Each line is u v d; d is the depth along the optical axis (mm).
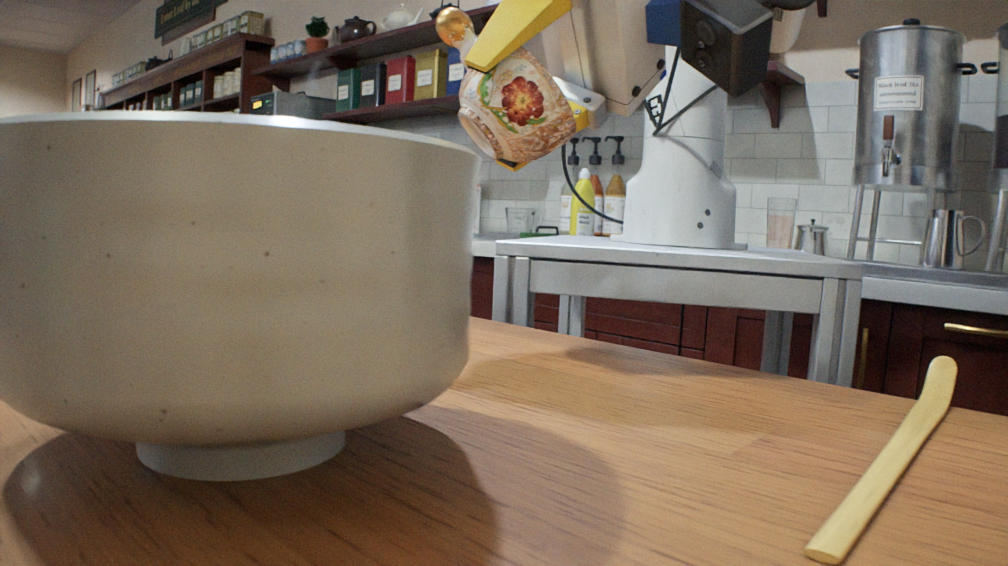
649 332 1622
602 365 300
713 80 332
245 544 121
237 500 140
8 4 5634
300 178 118
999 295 1081
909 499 156
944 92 1378
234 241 114
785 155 1953
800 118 1913
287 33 3855
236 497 142
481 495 153
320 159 120
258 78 3912
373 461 170
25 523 119
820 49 1864
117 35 6186
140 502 134
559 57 367
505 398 238
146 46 5580
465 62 295
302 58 3348
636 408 233
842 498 156
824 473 174
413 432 195
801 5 315
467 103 310
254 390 119
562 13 301
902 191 1584
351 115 3075
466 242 161
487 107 301
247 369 118
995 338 1121
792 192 1946
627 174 2332
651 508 150
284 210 117
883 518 145
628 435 202
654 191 887
